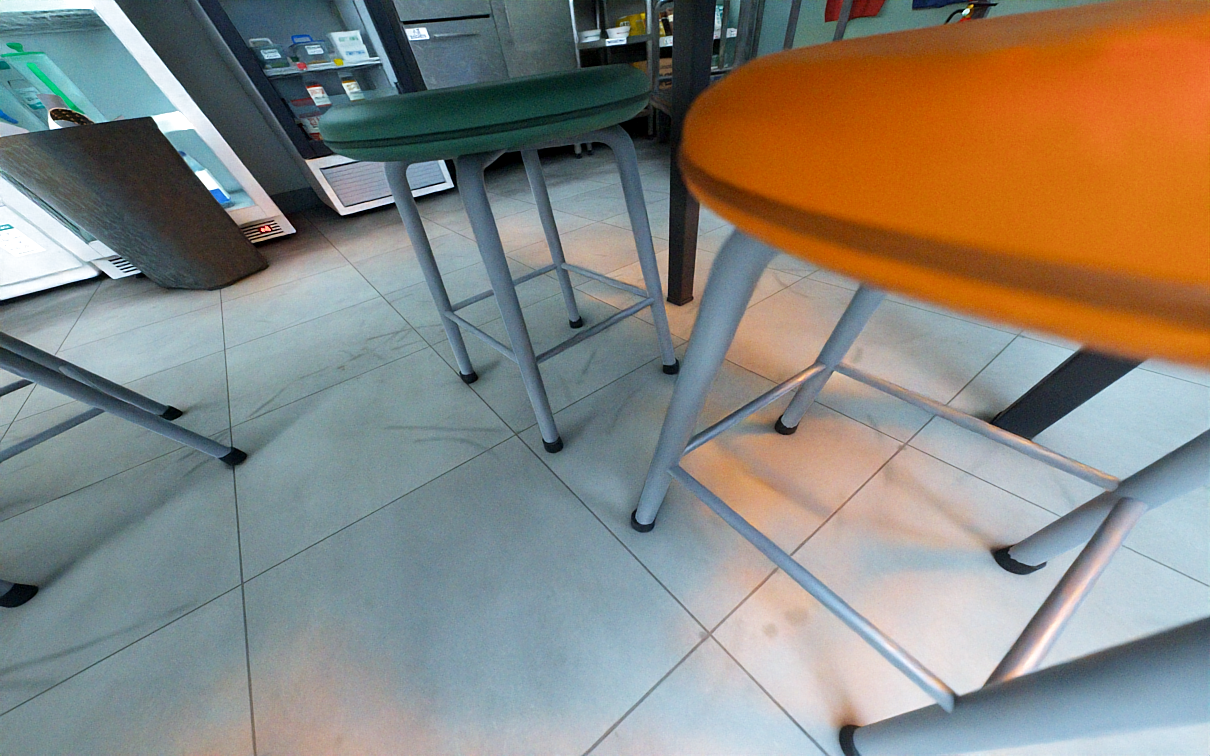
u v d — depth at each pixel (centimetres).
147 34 148.7
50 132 89.7
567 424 61.9
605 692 35.3
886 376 62.2
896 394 36.8
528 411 65.3
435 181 187.6
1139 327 5.1
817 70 8.4
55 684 40.9
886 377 62.0
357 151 31.1
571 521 48.8
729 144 9.4
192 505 57.7
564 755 32.3
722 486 50.2
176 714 37.7
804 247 8.3
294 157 178.1
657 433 58.4
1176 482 24.1
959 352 64.6
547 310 91.5
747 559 42.8
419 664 38.6
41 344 109.4
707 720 33.0
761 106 8.9
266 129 181.9
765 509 47.1
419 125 27.8
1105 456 47.4
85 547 54.1
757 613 38.7
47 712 39.0
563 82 28.6
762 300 84.2
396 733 34.7
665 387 66.1
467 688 36.6
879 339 69.5
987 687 18.2
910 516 44.5
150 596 47.4
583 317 87.2
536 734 33.6
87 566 51.7
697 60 53.0
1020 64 5.6
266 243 164.0
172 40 152.7
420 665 38.5
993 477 47.0
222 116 171.7
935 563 40.4
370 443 63.7
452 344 65.3
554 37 182.1
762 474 50.9
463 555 46.9
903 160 6.1
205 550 51.5
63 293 142.7
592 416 62.7
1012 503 44.3
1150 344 5.1
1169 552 38.8
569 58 191.2
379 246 143.5
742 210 9.3
